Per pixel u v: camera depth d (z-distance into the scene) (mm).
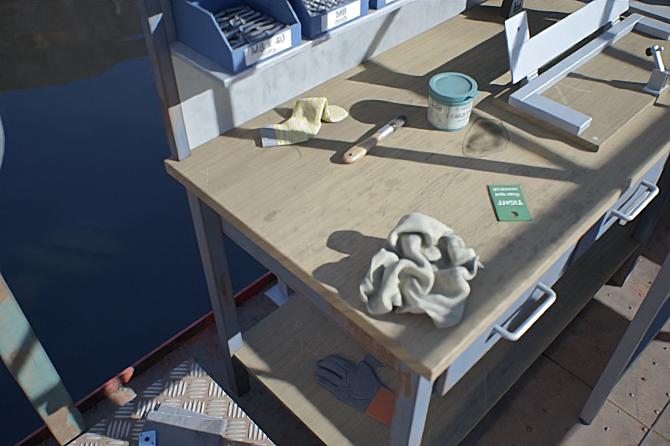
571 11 1730
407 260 954
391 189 1165
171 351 1917
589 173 1198
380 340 938
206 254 1385
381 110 1363
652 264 2182
